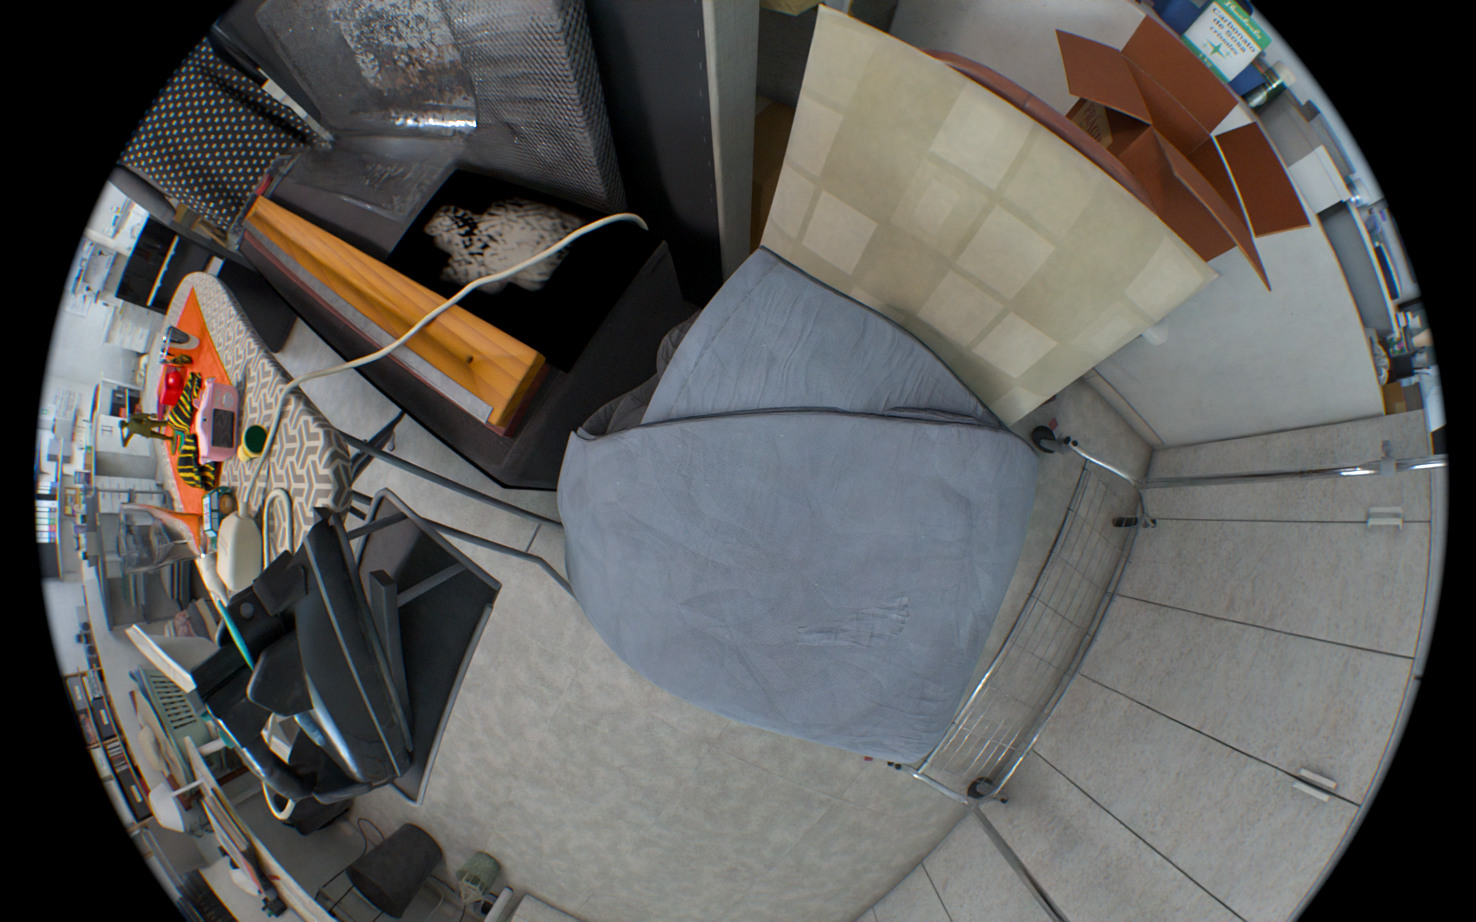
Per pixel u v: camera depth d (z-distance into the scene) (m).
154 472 1.073
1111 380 1.037
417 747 0.296
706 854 1.068
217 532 0.222
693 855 1.067
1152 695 0.706
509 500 1.108
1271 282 0.317
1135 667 0.819
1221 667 0.525
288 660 0.140
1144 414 1.031
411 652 0.300
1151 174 0.228
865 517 0.256
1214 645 0.579
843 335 0.245
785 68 0.664
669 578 0.266
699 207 0.642
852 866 1.066
